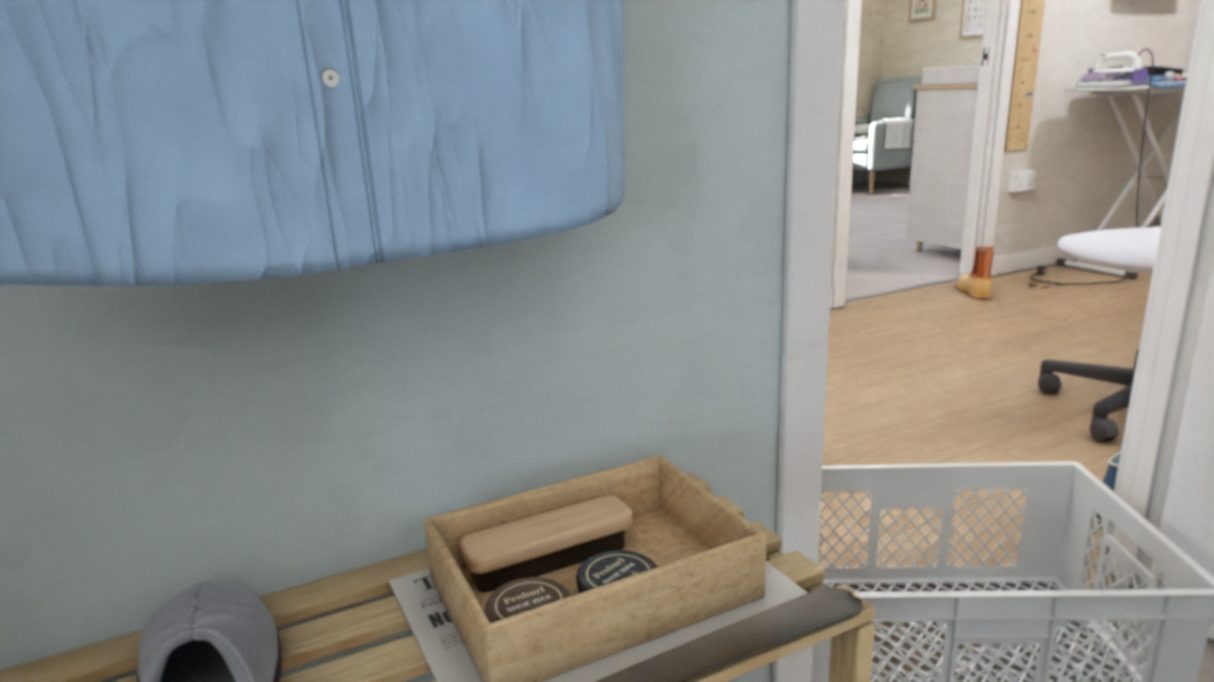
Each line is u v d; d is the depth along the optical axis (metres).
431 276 0.696
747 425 0.908
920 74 6.771
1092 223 4.094
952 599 1.121
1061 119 3.779
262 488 0.678
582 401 0.800
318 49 0.481
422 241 0.541
